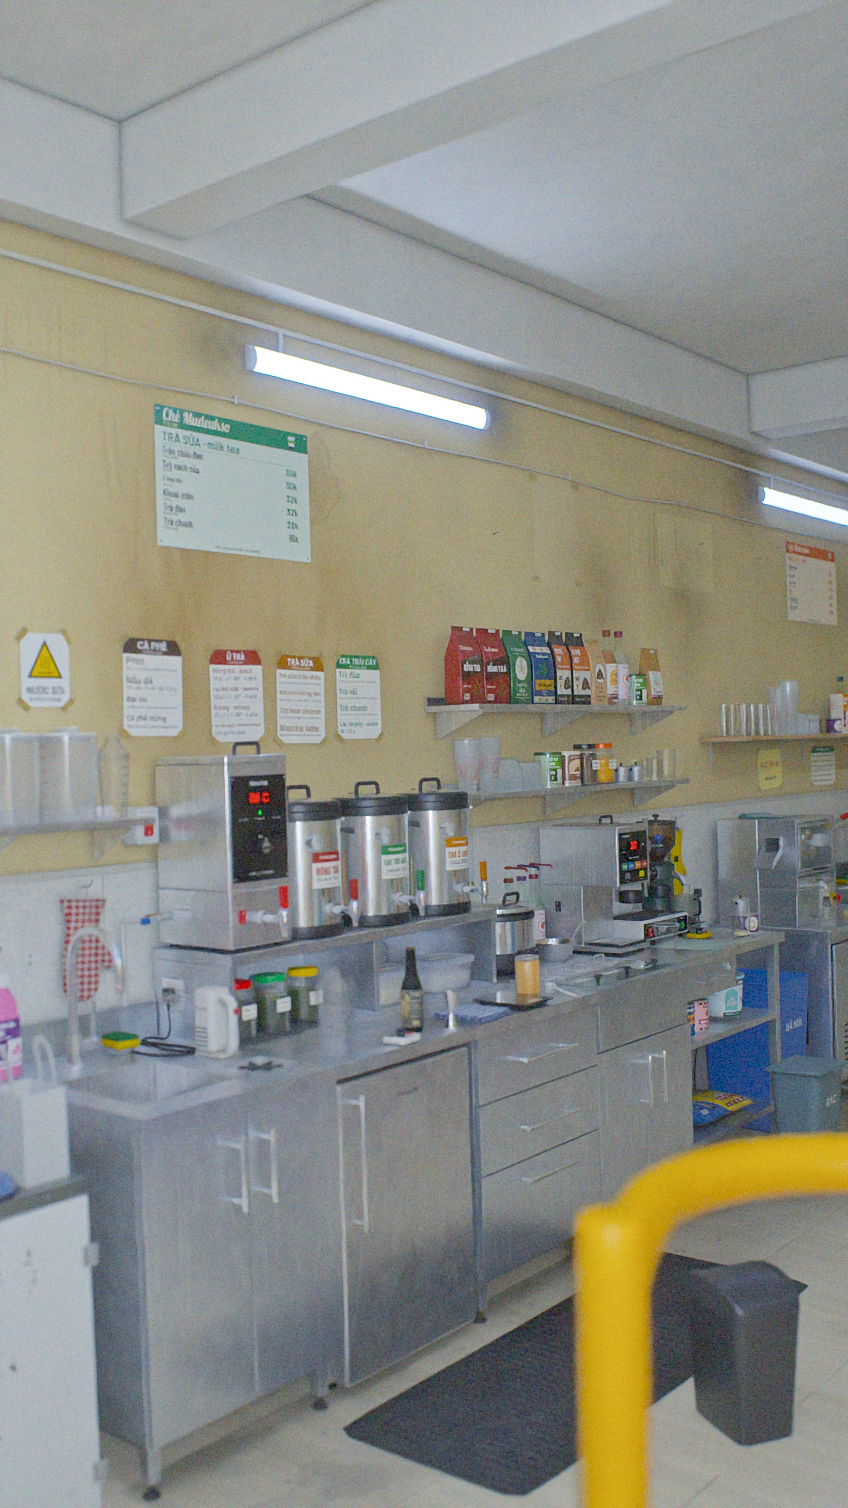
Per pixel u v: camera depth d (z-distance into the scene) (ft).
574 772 17.348
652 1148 15.206
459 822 14.795
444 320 15.843
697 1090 19.025
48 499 12.123
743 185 14.163
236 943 12.293
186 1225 10.131
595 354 18.293
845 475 24.760
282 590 14.304
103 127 12.167
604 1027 14.526
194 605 13.381
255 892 12.485
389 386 15.542
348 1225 11.475
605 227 15.270
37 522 12.030
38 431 12.057
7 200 11.401
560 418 18.322
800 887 20.253
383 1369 12.087
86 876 12.288
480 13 9.802
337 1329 11.320
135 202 12.176
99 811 12.417
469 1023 12.929
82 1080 11.185
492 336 16.544
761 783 22.527
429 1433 10.858
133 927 12.673
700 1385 10.999
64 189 11.835
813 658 24.220
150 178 12.048
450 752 16.356
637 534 19.749
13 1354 9.167
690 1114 15.868
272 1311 10.767
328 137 10.758
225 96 11.447
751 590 22.449
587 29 9.249
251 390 14.033
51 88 11.608
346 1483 10.157
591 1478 5.342
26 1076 11.230
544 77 9.864
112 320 12.701
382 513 15.533
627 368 18.909
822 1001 19.849
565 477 18.316
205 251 13.069
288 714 14.310
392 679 15.592
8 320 11.840
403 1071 12.060
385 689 15.497
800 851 20.150
